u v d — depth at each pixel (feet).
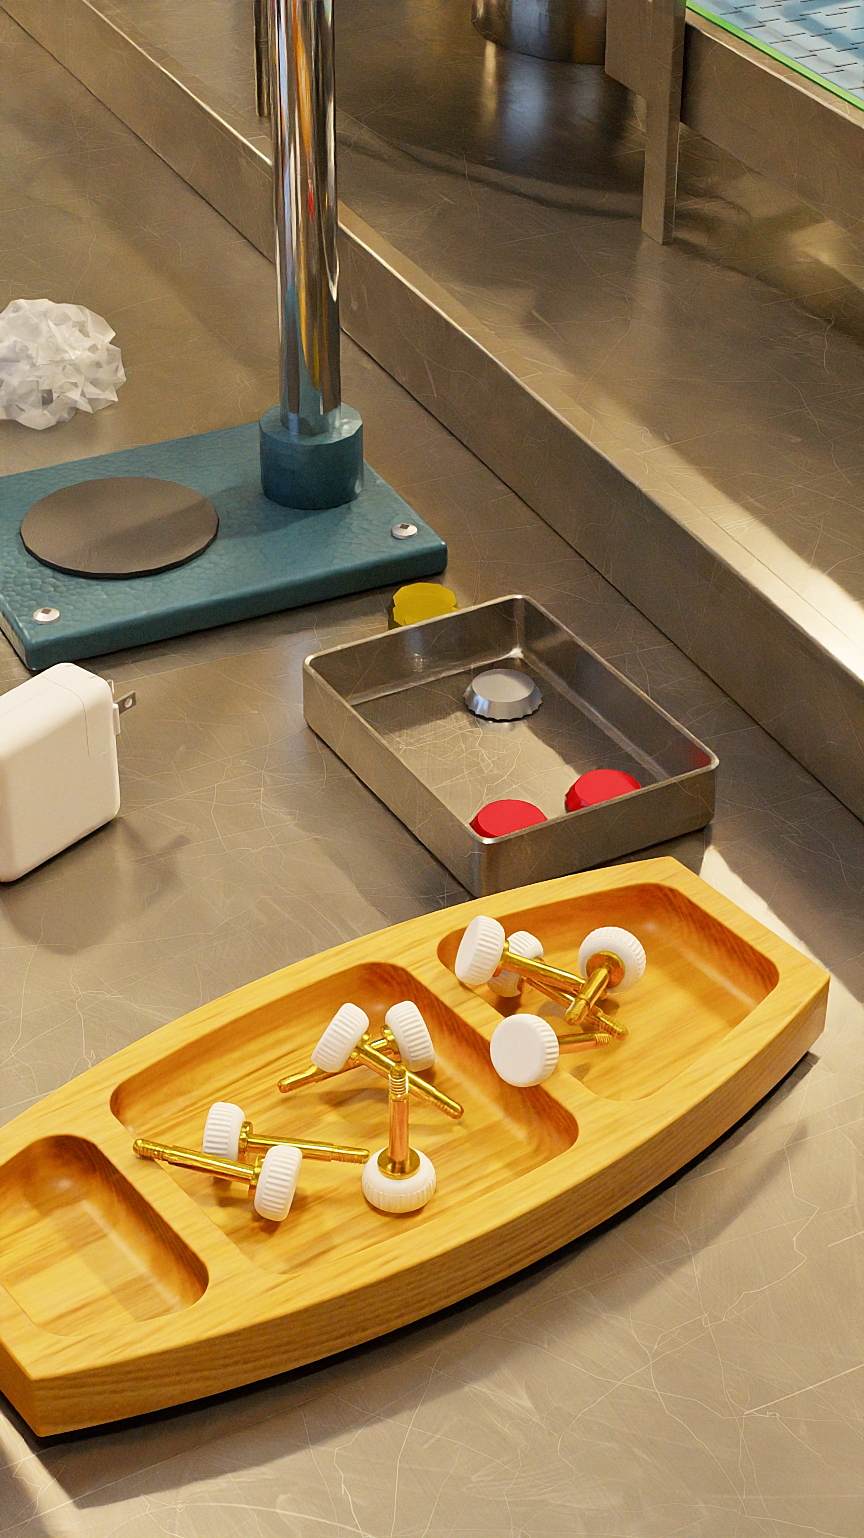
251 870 3.329
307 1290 2.594
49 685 3.284
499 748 3.536
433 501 4.116
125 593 3.784
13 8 5.948
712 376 4.477
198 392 4.425
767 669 3.537
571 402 3.963
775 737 3.564
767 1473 2.533
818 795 3.464
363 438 4.289
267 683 3.685
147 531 3.908
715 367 4.505
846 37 4.625
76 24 5.559
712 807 3.385
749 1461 2.546
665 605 3.762
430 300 4.260
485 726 3.580
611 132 5.400
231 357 4.534
